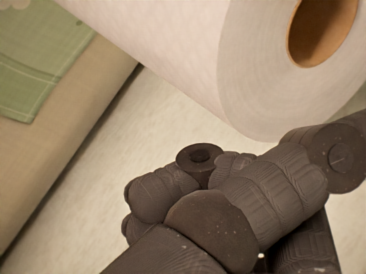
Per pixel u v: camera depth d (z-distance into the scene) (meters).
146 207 0.196
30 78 0.524
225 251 0.153
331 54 0.336
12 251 0.613
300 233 0.171
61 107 0.559
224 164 0.199
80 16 0.387
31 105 0.536
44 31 0.512
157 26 0.313
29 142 0.556
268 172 0.161
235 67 0.296
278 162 0.163
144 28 0.322
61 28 0.520
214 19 0.282
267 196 0.159
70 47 0.533
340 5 0.337
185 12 0.294
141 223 0.208
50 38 0.518
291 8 0.301
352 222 0.460
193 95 0.325
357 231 0.456
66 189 0.604
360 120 0.172
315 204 0.164
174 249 0.149
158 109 0.580
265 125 0.330
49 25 0.512
